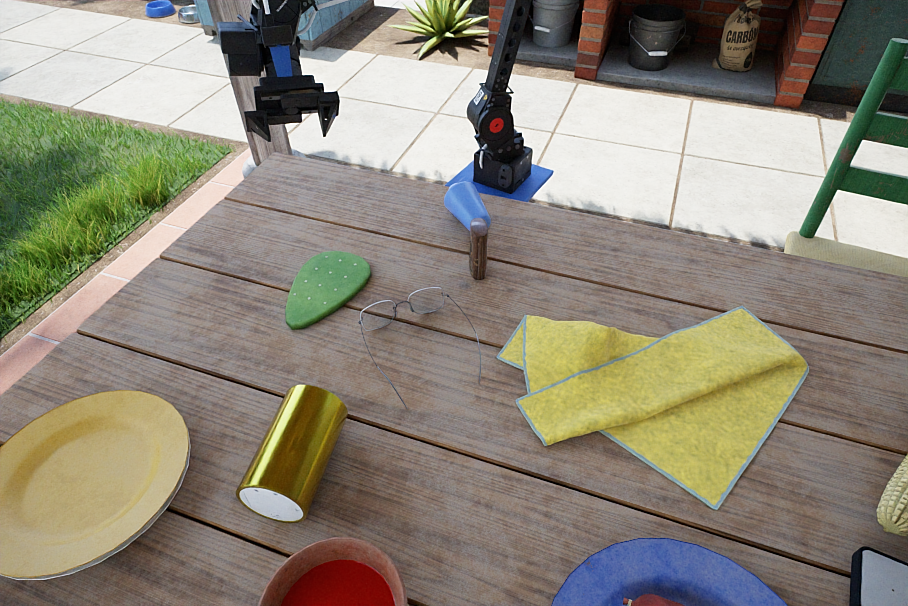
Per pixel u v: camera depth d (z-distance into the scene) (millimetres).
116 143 2672
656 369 762
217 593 575
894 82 1200
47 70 3230
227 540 612
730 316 834
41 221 2257
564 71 3207
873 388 746
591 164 2527
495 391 745
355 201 1042
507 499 642
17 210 2308
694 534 614
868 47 2708
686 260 924
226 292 877
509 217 1006
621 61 3198
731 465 668
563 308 850
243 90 2075
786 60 2864
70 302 1941
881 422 710
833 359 780
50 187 2415
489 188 1266
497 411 724
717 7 3239
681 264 917
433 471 666
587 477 660
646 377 753
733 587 561
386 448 688
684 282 888
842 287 878
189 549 605
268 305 857
